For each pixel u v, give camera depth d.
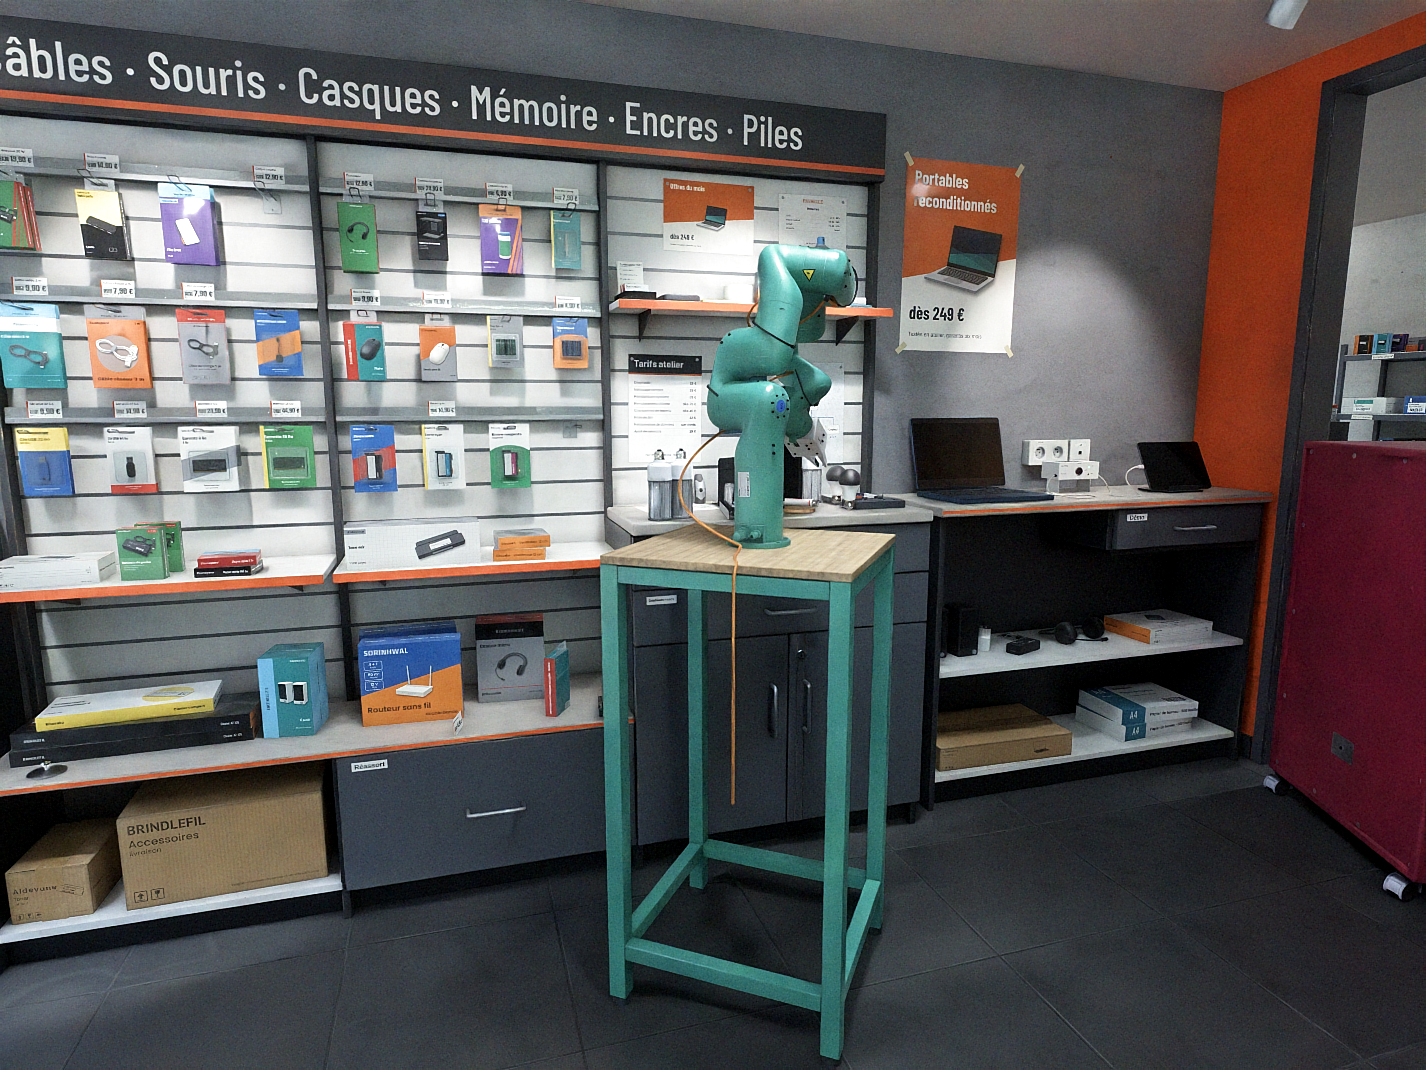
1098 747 2.655
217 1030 1.595
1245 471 2.770
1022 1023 1.610
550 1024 1.610
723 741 2.137
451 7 2.065
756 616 2.112
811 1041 1.566
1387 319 4.763
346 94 1.942
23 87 1.764
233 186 1.936
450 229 2.113
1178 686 2.986
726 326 2.363
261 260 2.000
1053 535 2.724
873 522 2.157
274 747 1.875
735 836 2.257
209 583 1.826
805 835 2.313
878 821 1.830
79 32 1.779
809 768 2.224
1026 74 2.555
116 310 1.865
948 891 2.046
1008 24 2.281
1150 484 2.617
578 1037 1.576
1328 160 2.463
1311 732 2.397
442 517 2.211
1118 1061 1.517
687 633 2.063
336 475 2.081
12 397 1.894
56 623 1.986
